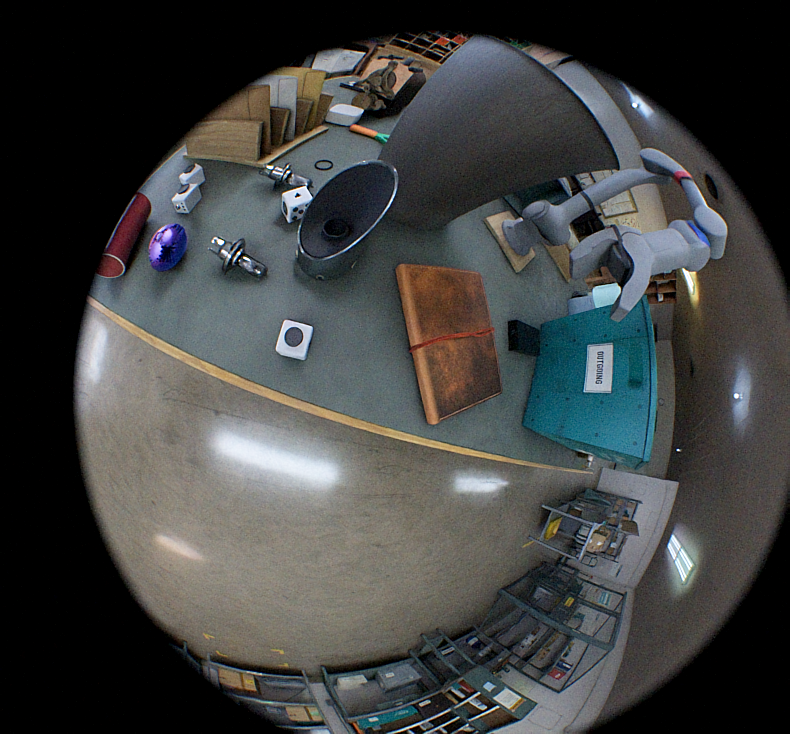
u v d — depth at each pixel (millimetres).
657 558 2302
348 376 235
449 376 296
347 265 192
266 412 737
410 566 1250
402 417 282
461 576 1620
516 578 2512
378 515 1096
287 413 800
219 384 582
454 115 65
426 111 67
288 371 192
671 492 3147
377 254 237
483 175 133
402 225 252
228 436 616
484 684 614
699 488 1619
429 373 276
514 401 434
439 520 1379
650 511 3508
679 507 2382
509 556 2156
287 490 792
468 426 356
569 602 1754
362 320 239
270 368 179
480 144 92
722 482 847
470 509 1568
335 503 944
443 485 1375
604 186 177
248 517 644
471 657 1348
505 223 368
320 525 887
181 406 443
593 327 360
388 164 101
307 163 135
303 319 196
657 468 5313
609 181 161
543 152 79
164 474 333
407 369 281
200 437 515
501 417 410
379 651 1051
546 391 430
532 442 501
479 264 351
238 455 645
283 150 93
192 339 111
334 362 223
